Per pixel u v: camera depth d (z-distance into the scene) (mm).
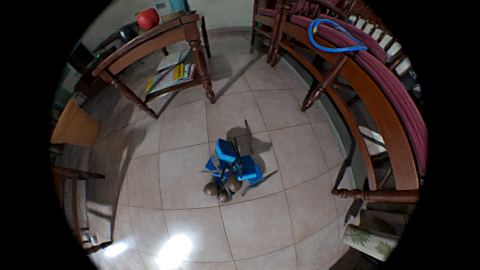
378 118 137
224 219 347
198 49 243
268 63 734
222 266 254
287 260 256
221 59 755
